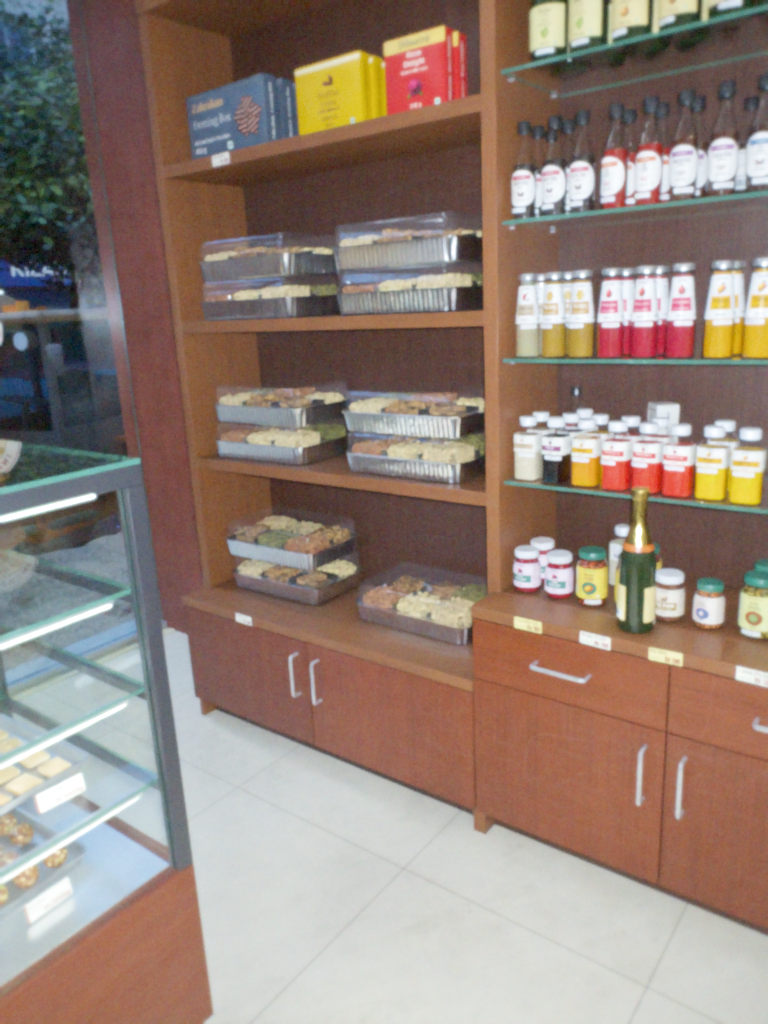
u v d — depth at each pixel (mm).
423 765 2074
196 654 2596
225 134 2161
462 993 1566
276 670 2357
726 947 1643
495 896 1815
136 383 3163
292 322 2128
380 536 2540
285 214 2459
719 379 1791
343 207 2317
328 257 2256
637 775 1647
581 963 1622
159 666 1254
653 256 1815
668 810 1660
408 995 1568
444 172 2089
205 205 2430
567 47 1594
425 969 1627
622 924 1717
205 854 2004
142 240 2927
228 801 2216
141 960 1299
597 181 1851
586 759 1755
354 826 2083
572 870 1884
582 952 1649
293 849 2006
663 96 1721
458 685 1929
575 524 2102
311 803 2188
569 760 1784
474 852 1962
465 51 1776
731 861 1599
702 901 1662
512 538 1939
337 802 2187
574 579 1981
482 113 1654
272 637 2331
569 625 1709
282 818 2130
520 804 1903
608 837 1770
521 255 1800
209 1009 1445
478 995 1560
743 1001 1518
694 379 1825
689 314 1547
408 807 2150
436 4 1989
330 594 2457
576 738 1758
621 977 1585
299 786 2268
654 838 1697
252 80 2053
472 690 1908
